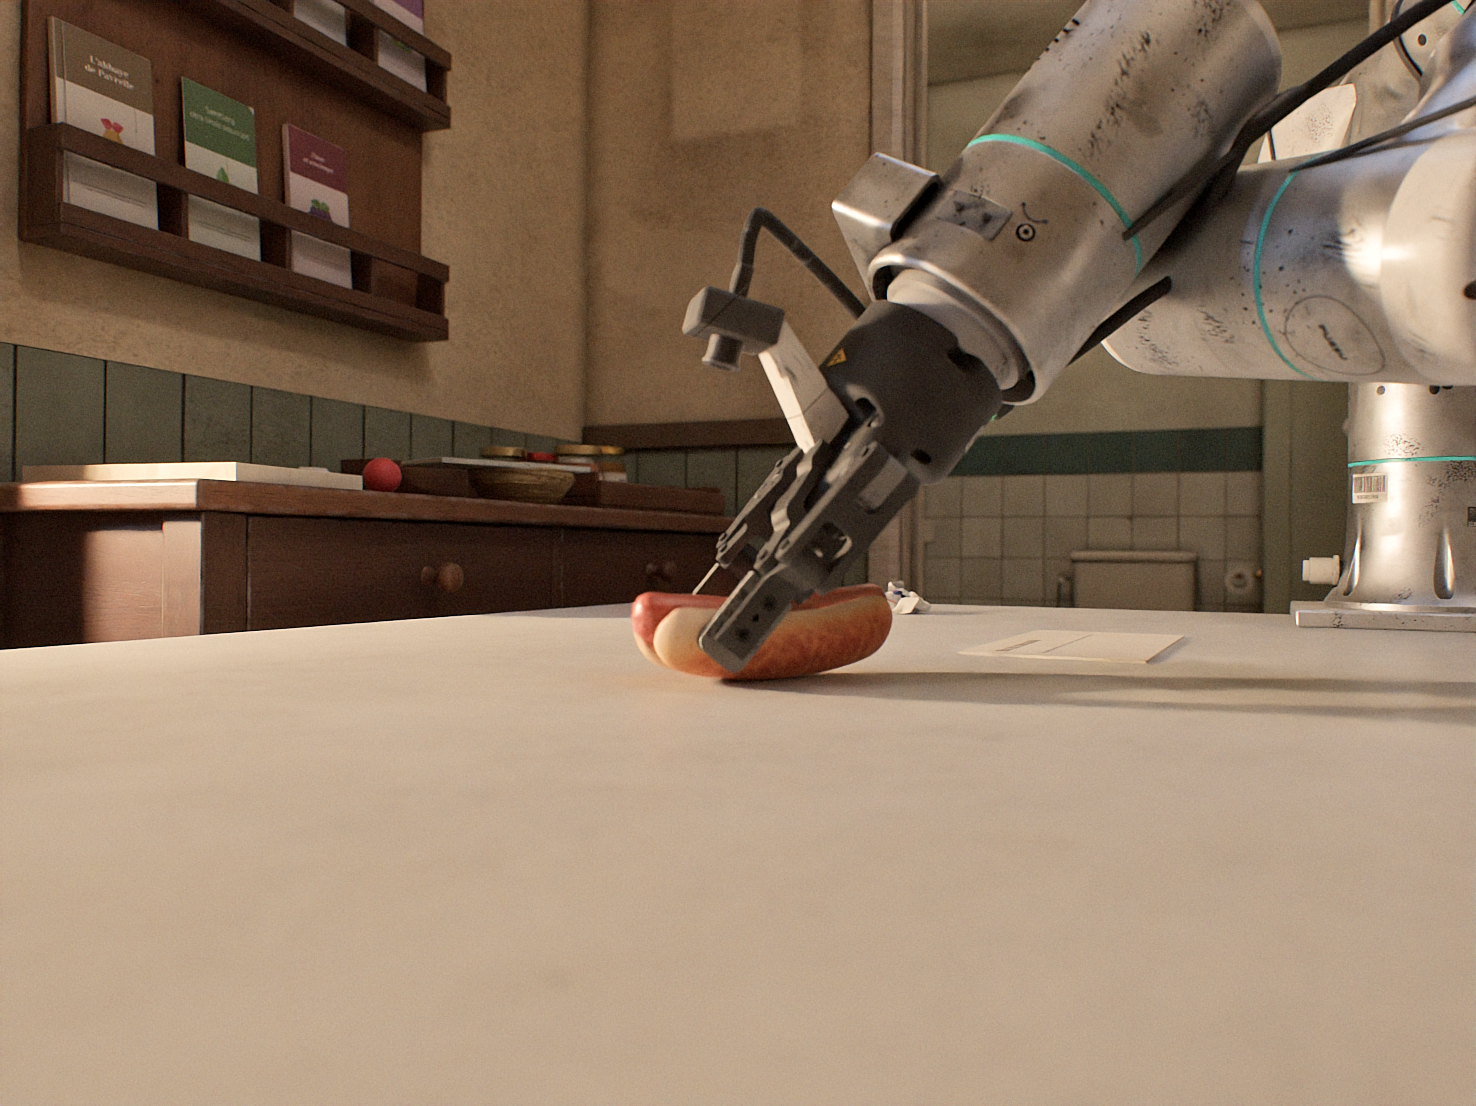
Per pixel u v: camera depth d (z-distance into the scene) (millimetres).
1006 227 471
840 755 313
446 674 506
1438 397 891
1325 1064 125
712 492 1875
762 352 501
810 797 259
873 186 506
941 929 169
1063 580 3850
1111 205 477
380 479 1162
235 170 1302
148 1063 123
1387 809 252
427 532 1164
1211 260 504
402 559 1129
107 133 1150
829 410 490
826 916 175
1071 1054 127
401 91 1507
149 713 380
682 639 460
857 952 159
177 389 1262
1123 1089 119
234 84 1317
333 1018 135
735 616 451
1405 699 447
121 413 1199
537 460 1707
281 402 1401
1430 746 336
